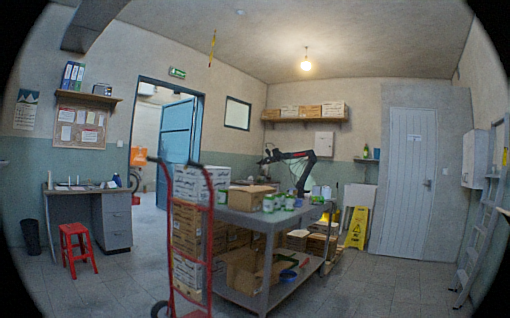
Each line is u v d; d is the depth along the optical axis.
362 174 4.070
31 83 1.511
